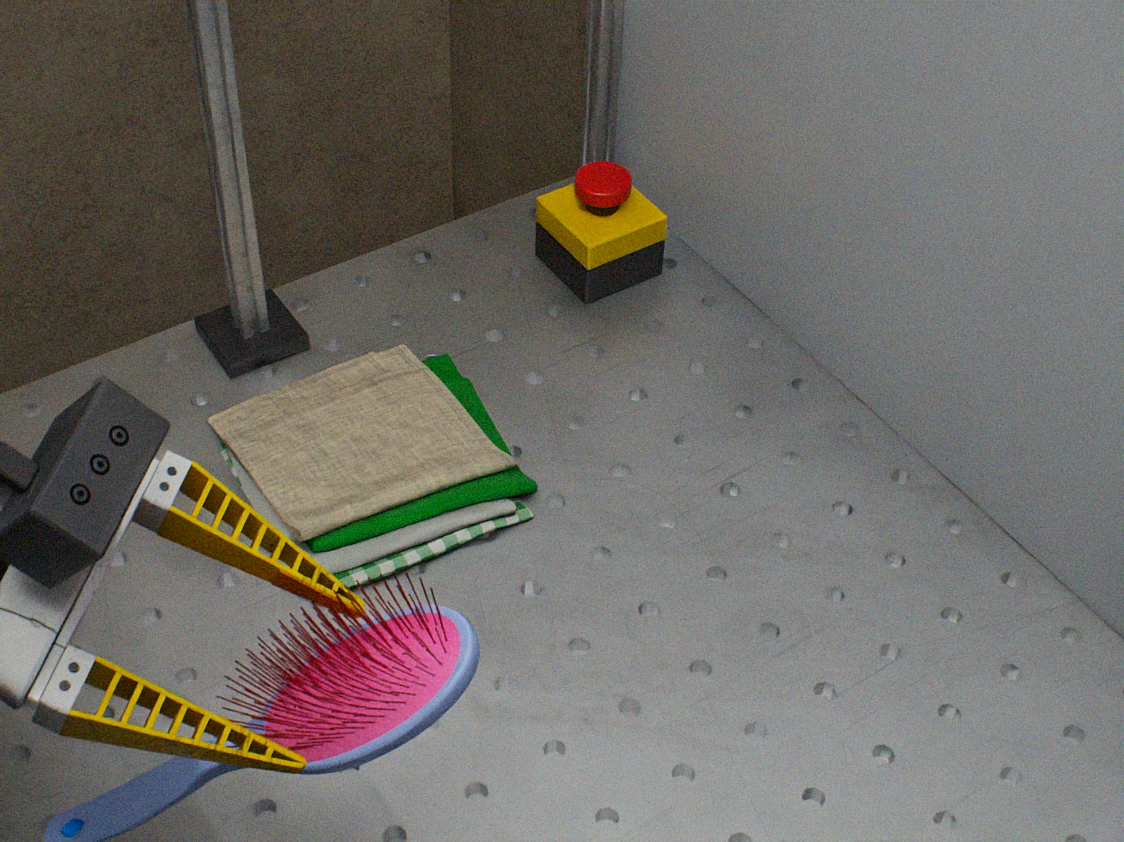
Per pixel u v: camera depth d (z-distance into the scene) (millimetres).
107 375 1032
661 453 995
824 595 925
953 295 912
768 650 887
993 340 897
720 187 1079
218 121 920
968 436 951
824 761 835
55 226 1553
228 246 988
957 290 907
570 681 868
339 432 977
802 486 978
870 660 883
